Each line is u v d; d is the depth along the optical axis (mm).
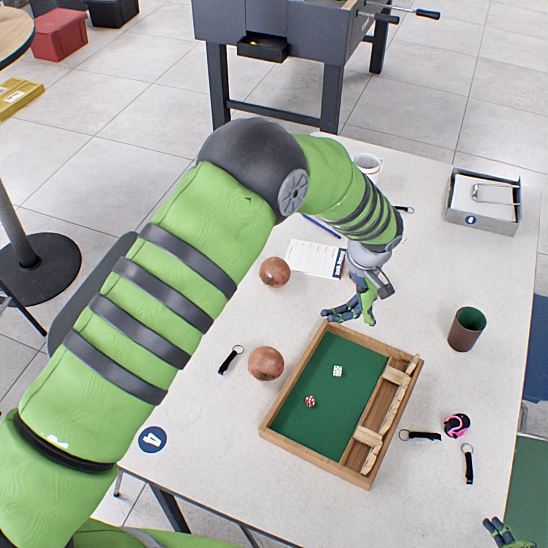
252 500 930
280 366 1056
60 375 397
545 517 1176
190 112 3133
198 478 956
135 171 2750
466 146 2933
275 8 2212
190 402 1060
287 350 1145
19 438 385
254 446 1000
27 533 374
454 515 909
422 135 2996
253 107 2729
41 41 3508
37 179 2710
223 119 2828
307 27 2222
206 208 424
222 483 951
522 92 3380
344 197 575
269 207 444
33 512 374
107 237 2422
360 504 926
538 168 2813
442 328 1186
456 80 3453
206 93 3284
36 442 385
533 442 1302
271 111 2705
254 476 960
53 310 2137
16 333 2058
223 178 430
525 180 2738
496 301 1238
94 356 394
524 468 1257
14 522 370
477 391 1078
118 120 3080
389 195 1492
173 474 960
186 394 1072
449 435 1007
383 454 952
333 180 526
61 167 2778
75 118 3101
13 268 2253
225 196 427
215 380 1095
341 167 541
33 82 3302
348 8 2103
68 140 2947
